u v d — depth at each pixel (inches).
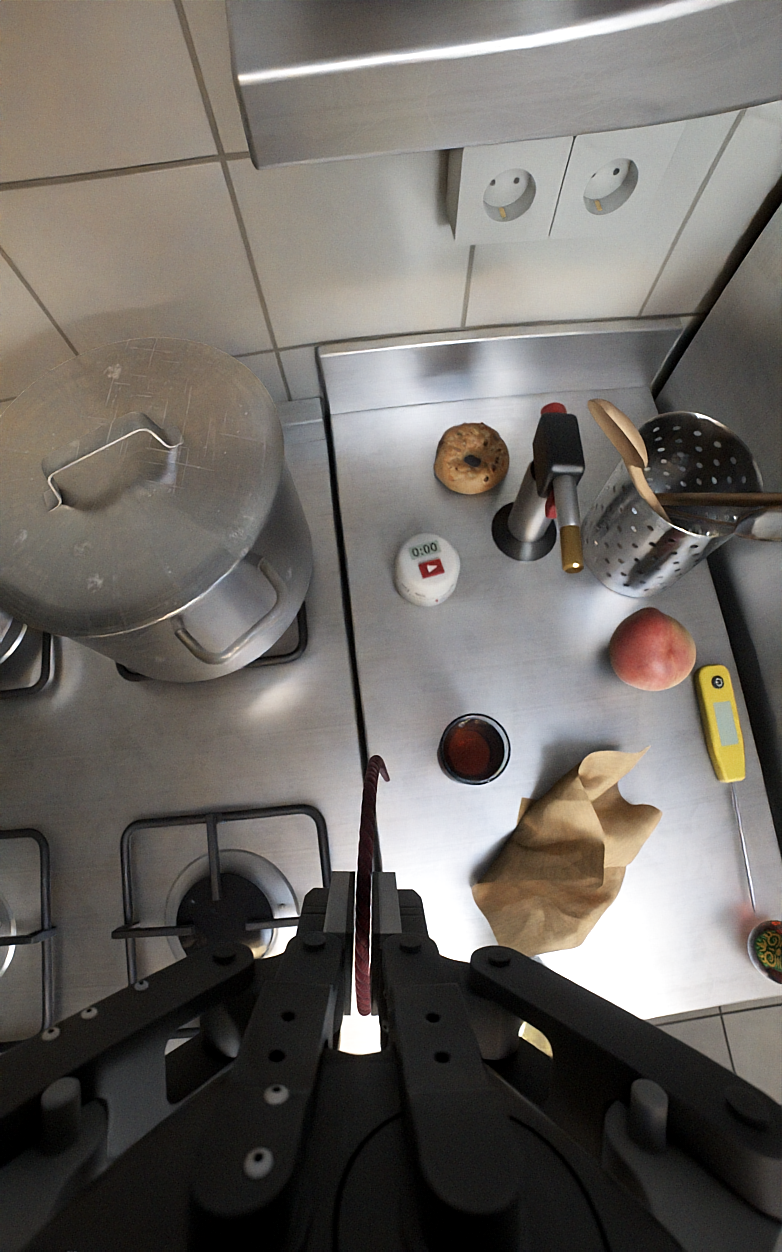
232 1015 4.08
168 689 23.66
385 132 6.84
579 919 18.56
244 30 6.29
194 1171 2.21
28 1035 20.20
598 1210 2.38
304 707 23.27
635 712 21.85
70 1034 3.31
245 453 15.75
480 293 20.48
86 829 22.24
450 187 15.64
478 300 20.81
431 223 17.37
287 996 3.56
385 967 4.25
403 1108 2.90
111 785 22.69
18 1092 2.88
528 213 15.51
